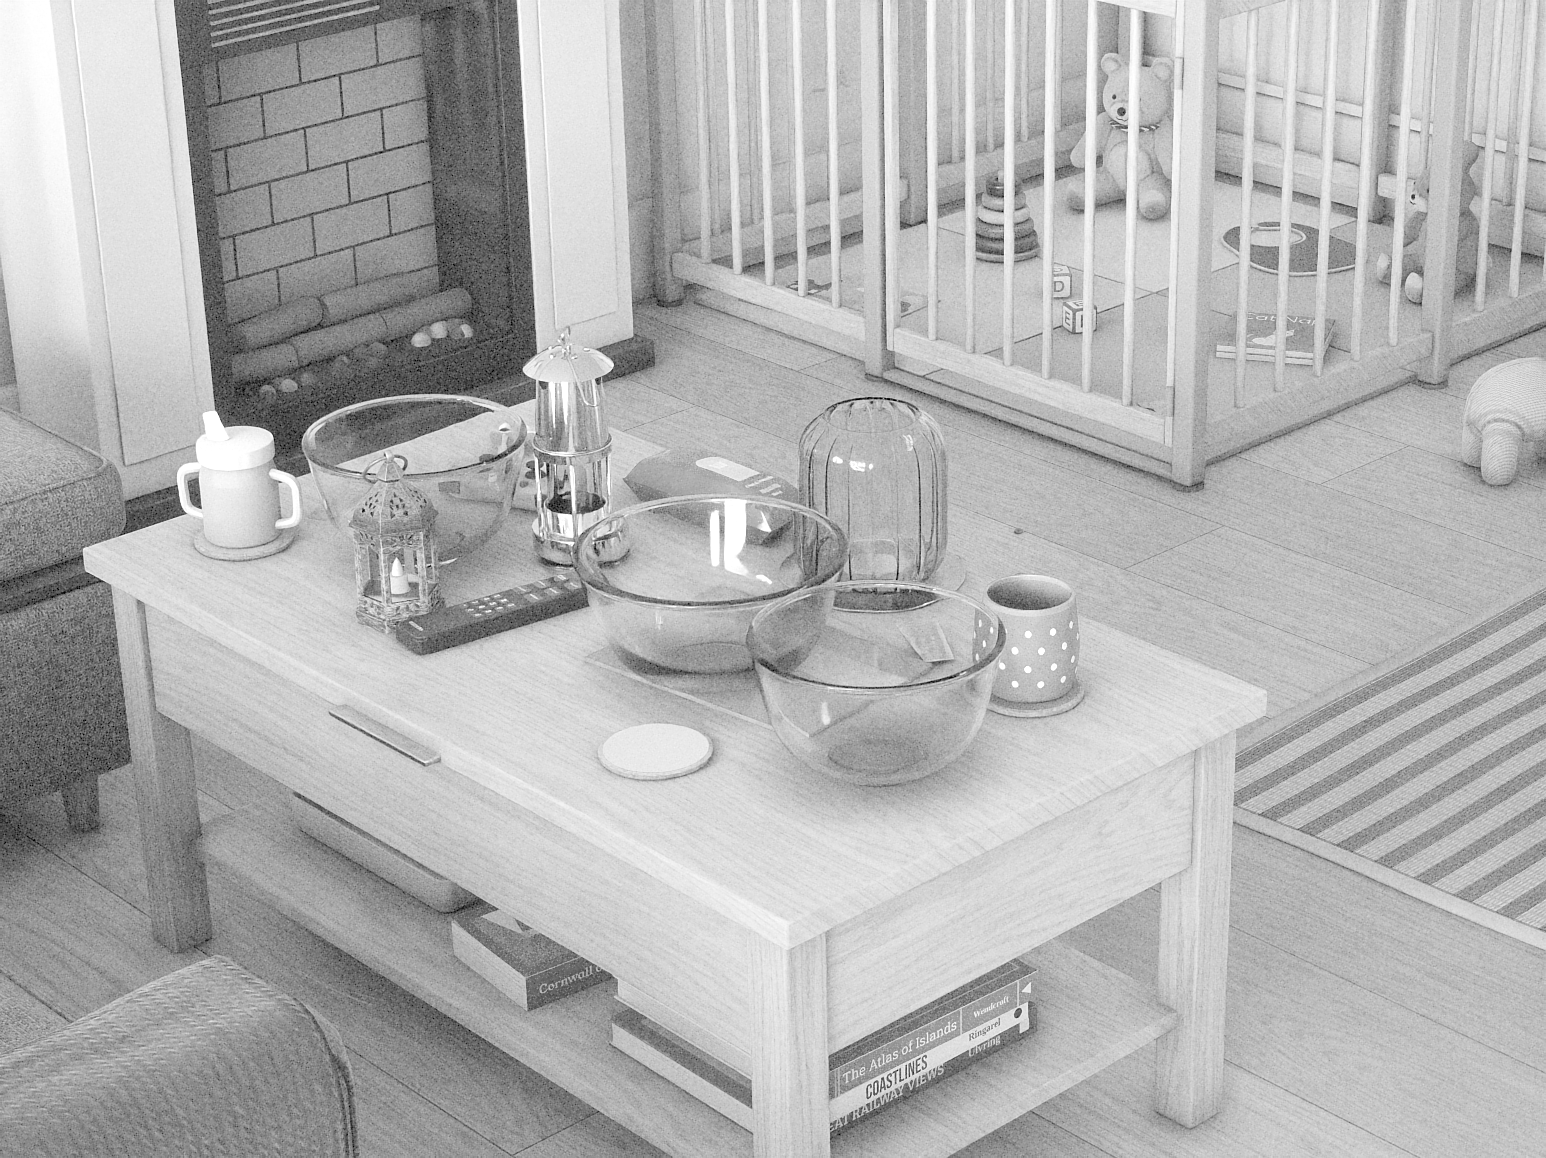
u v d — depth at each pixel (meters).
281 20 4.194
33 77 4.038
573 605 2.968
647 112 4.957
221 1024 1.997
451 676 2.853
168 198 4.148
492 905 3.033
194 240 4.200
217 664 3.044
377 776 2.886
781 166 5.165
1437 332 4.580
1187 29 4.057
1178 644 3.874
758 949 2.515
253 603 3.003
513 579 3.039
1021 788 2.639
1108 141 5.360
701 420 4.573
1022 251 5.133
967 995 2.792
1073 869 2.724
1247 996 3.153
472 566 3.068
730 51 4.737
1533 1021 3.100
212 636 2.987
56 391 4.239
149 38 4.061
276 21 4.189
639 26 4.896
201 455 3.073
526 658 2.883
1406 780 3.538
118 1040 1.990
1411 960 3.206
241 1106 1.970
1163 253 5.154
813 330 4.867
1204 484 4.320
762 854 2.549
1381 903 3.309
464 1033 3.125
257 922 3.326
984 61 5.430
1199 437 4.273
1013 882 2.673
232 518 3.085
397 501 2.903
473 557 3.087
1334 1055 3.054
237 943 3.289
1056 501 4.279
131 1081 1.947
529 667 2.866
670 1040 2.834
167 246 4.168
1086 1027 2.889
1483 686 3.742
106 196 4.085
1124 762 2.682
